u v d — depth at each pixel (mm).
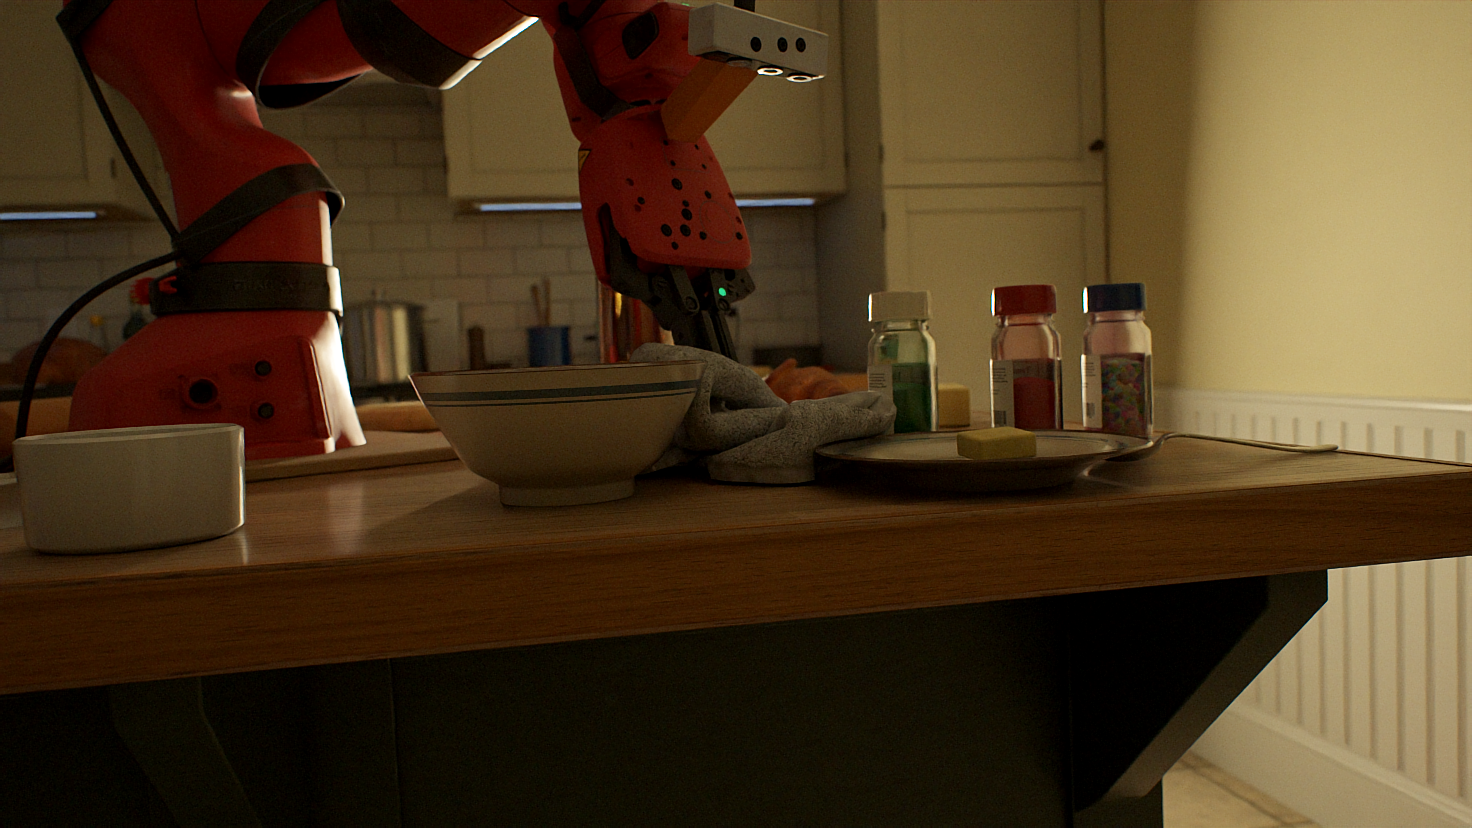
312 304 813
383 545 434
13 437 867
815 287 3277
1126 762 689
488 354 3099
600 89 684
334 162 2993
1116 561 466
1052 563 460
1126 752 688
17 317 2859
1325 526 485
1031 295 669
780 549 437
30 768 633
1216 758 2466
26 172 2561
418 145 3034
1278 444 652
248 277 784
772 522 444
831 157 2932
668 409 523
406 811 676
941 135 2715
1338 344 2057
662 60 673
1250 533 478
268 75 814
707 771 713
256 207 783
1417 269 1870
